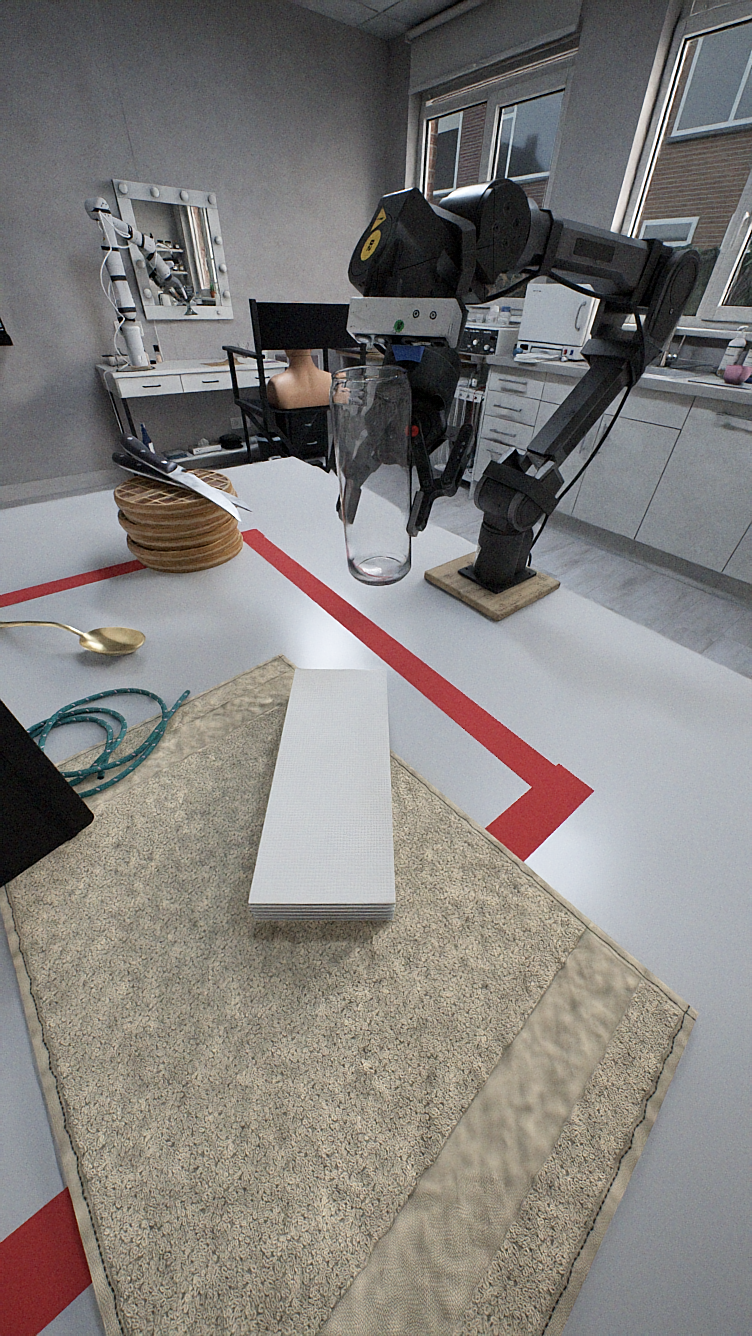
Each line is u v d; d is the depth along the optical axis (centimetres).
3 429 276.7
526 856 35.1
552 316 243.4
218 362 306.4
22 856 32.0
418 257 35.1
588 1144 22.6
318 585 67.0
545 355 249.0
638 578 235.3
